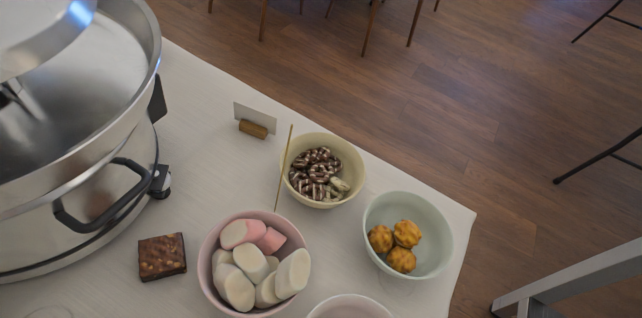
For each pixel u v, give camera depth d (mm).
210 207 513
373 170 616
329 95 1812
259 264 411
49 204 323
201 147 574
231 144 590
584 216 1646
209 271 429
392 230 539
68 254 388
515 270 1396
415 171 1611
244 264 410
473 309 1263
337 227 534
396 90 1947
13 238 327
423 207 530
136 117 338
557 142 1945
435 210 518
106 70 392
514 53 2461
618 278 873
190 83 658
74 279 422
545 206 1637
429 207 524
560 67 2463
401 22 2415
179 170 540
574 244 1533
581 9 3166
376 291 485
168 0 2041
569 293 992
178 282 442
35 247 352
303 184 526
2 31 243
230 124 616
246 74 1786
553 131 2000
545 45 2622
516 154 1819
